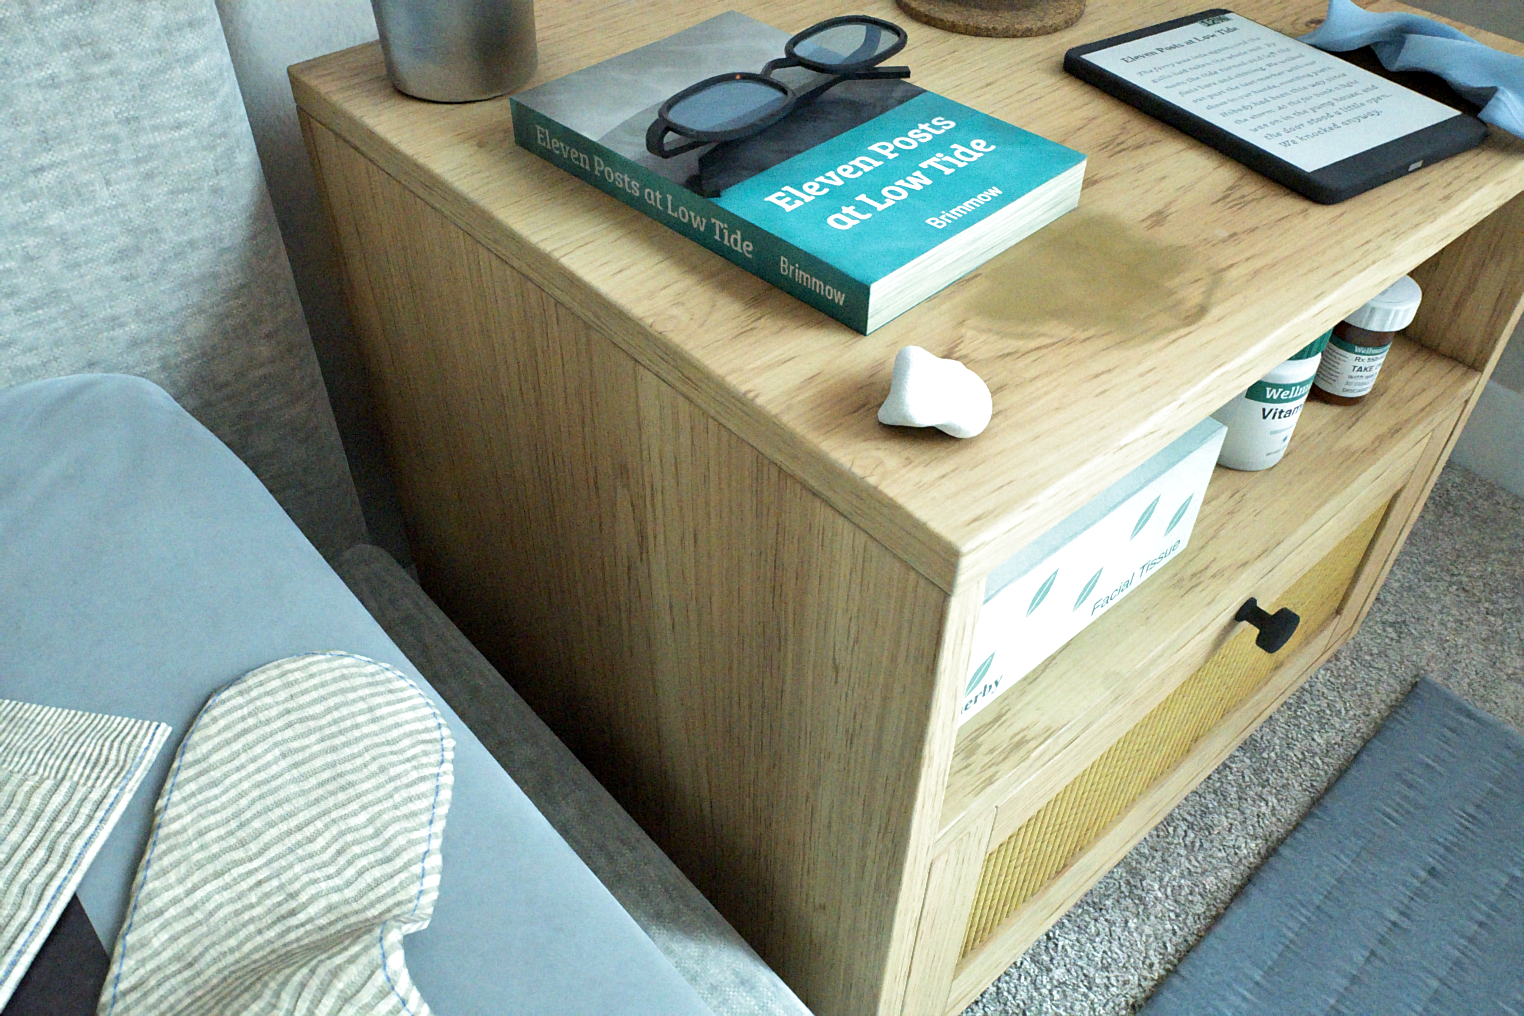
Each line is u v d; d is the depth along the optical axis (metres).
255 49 0.659
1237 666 0.688
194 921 0.327
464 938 0.330
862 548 0.381
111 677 0.392
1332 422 0.659
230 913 0.329
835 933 0.542
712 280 0.442
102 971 0.320
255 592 0.424
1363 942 0.816
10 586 0.421
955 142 0.477
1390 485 0.688
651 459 0.466
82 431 0.480
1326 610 0.777
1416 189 0.500
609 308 0.436
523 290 0.484
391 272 0.589
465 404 0.594
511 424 0.559
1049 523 0.374
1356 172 0.492
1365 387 0.660
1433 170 0.513
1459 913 0.832
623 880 0.565
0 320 0.522
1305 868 0.856
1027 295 0.437
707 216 0.447
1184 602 0.561
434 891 0.336
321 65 0.573
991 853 0.553
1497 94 0.529
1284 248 0.464
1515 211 0.641
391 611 0.684
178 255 0.559
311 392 0.651
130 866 0.343
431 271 0.549
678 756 0.591
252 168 0.568
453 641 0.671
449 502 0.686
